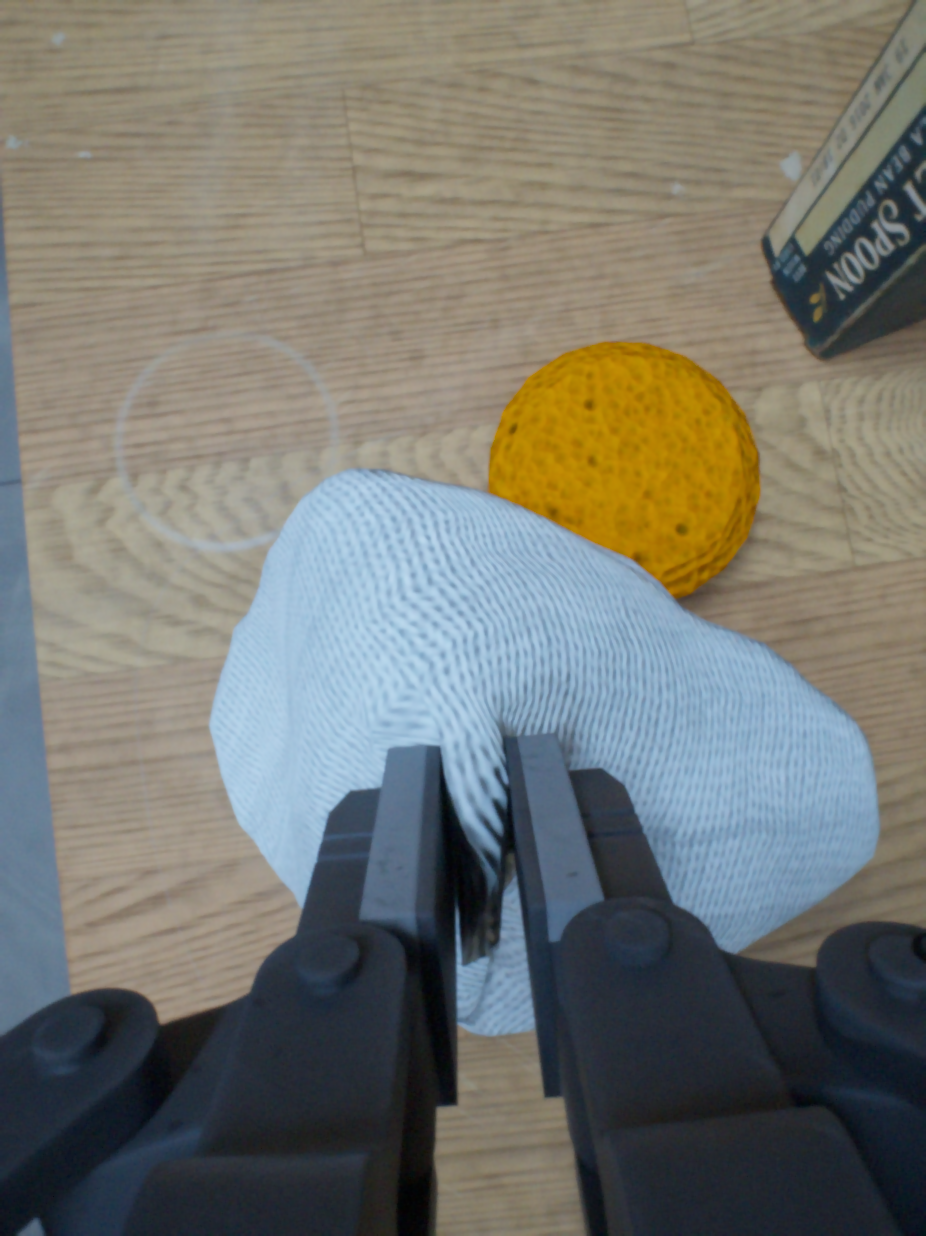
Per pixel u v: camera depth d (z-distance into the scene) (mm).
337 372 189
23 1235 917
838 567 184
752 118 195
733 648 142
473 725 98
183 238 193
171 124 196
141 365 190
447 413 188
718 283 191
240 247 192
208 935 177
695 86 196
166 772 181
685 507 159
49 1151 50
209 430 188
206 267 192
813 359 189
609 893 77
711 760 133
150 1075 57
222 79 197
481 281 191
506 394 189
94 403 189
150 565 185
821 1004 58
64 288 192
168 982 176
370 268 192
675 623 137
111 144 195
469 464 187
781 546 185
